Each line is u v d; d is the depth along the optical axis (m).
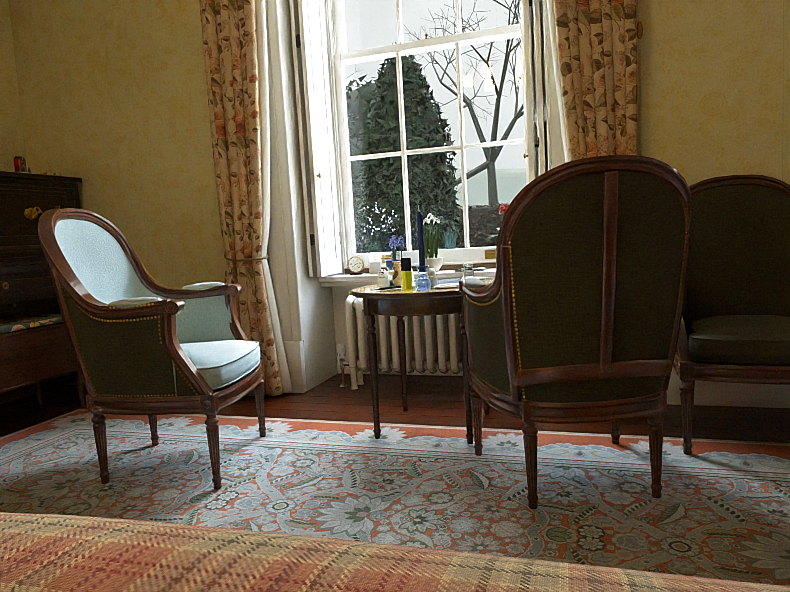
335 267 3.366
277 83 3.051
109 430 2.701
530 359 1.630
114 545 0.315
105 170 3.467
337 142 3.426
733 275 2.388
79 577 0.285
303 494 1.903
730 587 0.270
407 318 3.057
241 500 1.886
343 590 0.265
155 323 1.909
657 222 1.537
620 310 1.569
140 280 2.425
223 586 0.272
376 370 2.358
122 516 1.822
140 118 3.351
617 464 1.994
